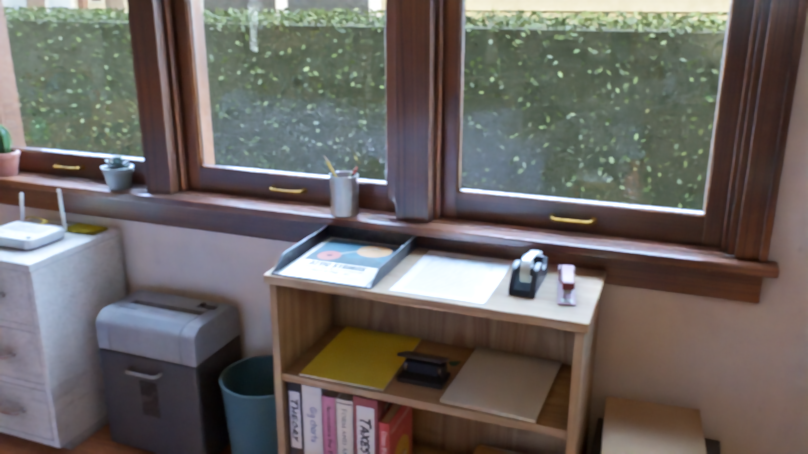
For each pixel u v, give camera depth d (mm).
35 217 2262
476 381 1712
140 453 2133
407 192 1844
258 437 1943
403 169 1830
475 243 1816
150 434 2089
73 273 2066
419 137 1790
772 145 1514
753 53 1513
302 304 1832
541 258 1664
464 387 1686
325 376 1742
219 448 2107
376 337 1938
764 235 1562
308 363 1814
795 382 1650
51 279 1994
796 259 1576
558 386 1707
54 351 2032
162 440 2078
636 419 1658
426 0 1689
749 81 1530
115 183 2149
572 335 1782
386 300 1588
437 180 1847
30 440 2196
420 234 1823
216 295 2185
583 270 1712
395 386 1708
